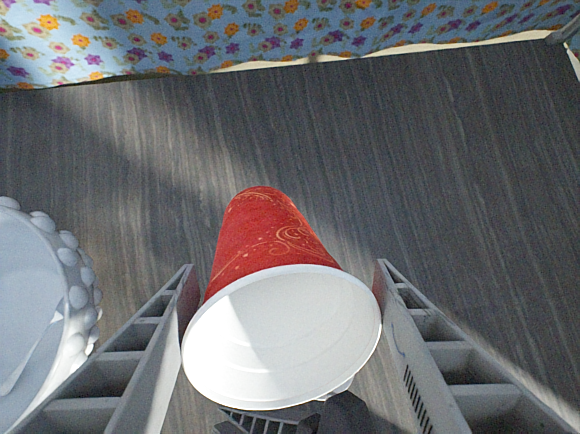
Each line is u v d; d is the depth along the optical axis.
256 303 0.175
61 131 0.499
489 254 0.510
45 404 0.073
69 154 0.492
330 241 0.494
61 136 0.497
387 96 0.562
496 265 0.507
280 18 0.465
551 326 0.491
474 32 0.576
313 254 0.120
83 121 0.506
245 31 0.486
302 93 0.550
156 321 0.097
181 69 0.526
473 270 0.502
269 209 0.158
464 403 0.075
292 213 0.162
